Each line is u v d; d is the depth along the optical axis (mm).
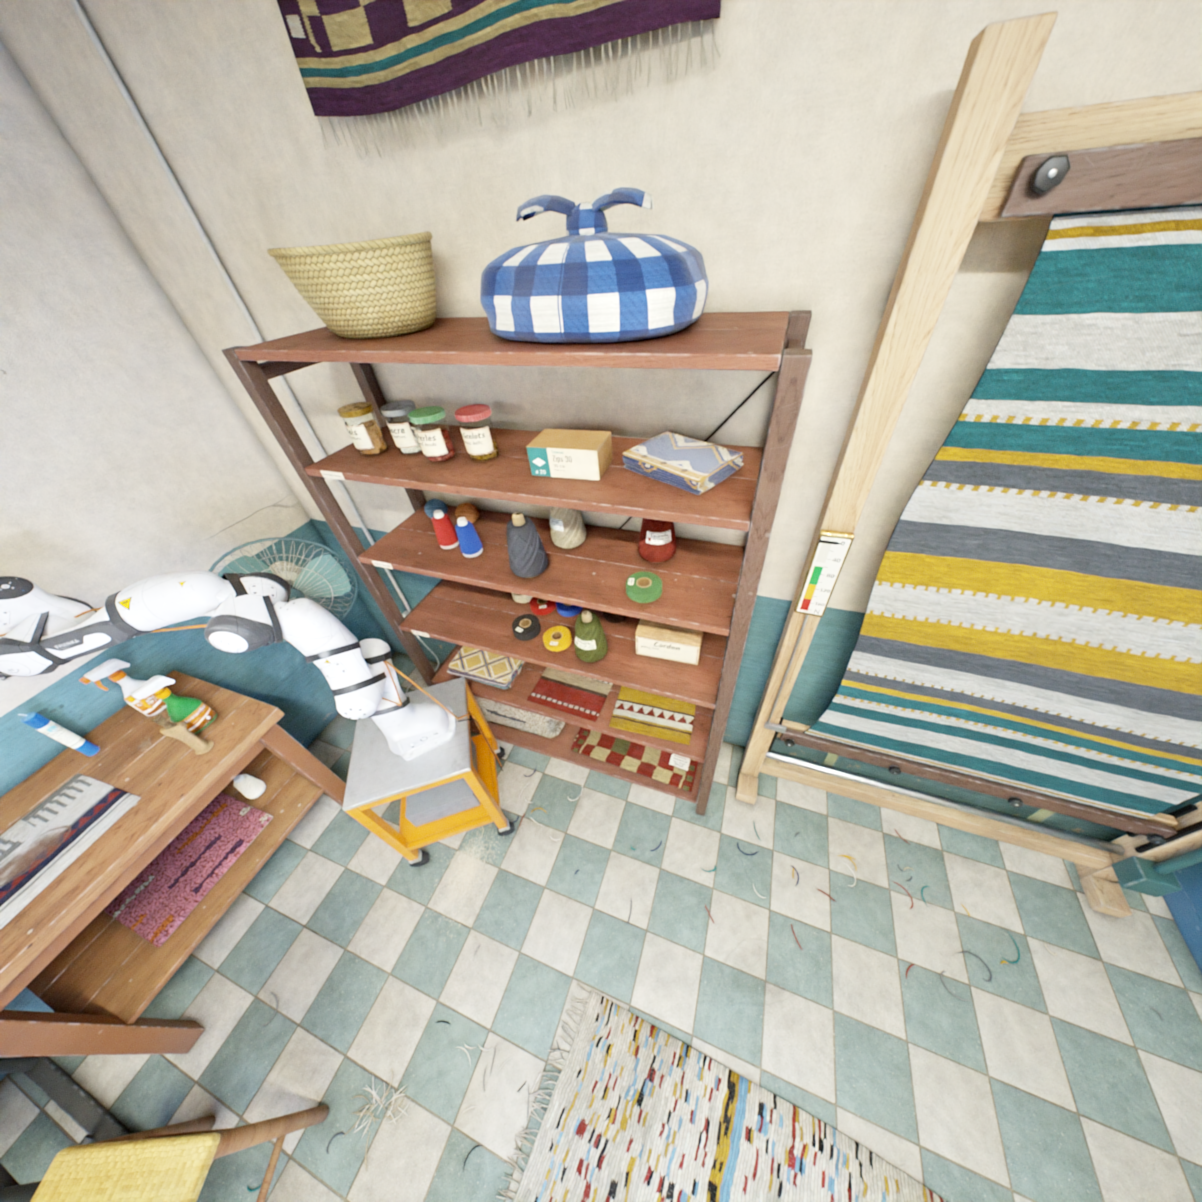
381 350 803
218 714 1359
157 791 1175
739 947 1418
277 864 1706
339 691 1088
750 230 779
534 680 1719
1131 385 640
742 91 675
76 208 1141
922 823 1660
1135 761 1091
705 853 1633
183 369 1405
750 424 1003
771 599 1327
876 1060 1213
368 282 805
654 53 679
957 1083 1172
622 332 676
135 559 1377
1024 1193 1037
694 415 1032
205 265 1216
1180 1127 1093
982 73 504
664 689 1245
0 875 1033
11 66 1014
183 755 1255
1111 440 685
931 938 1403
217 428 1521
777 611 1351
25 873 1033
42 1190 860
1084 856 1410
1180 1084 1145
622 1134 1140
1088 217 558
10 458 1112
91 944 1299
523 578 1174
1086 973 1317
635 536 1293
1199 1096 1128
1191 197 512
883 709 1274
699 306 704
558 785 1869
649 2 623
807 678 1507
